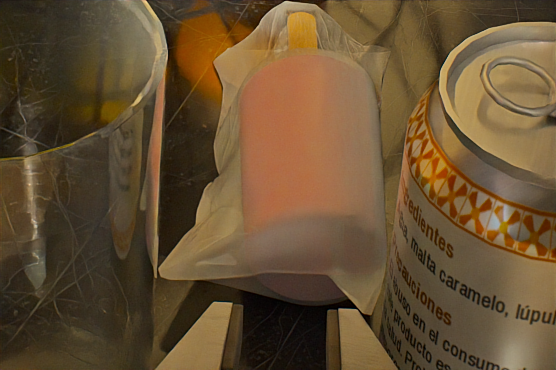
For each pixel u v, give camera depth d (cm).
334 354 22.9
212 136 48.2
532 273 29.8
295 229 39.8
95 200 45.5
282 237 40.0
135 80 50.6
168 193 45.8
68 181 46.2
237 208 41.1
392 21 53.7
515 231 29.5
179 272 40.6
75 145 47.7
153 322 41.4
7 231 44.3
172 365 21.9
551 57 32.7
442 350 32.5
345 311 25.0
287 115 42.6
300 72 43.8
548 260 29.5
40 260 43.4
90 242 44.0
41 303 41.9
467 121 30.8
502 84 31.8
